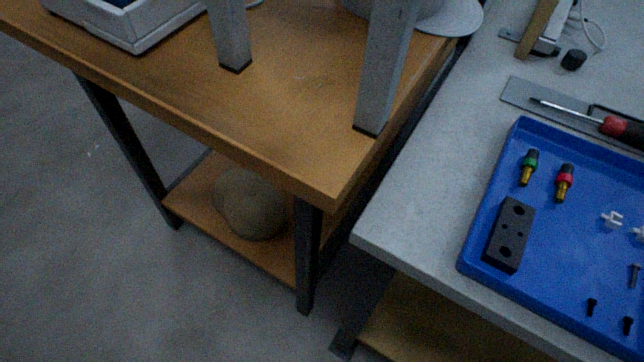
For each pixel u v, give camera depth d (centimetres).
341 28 59.7
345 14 62.1
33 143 150.4
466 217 45.7
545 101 56.5
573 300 39.7
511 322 38.9
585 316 38.7
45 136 152.8
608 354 37.0
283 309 115.5
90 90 77.2
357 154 44.6
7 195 135.9
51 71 176.1
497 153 51.9
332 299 117.8
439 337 87.8
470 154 51.7
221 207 112.0
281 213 106.7
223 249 126.5
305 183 42.1
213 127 46.4
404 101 51.3
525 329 38.4
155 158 148.0
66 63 56.5
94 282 118.4
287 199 115.8
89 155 147.8
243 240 107.3
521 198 47.2
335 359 107.7
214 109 48.2
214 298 116.8
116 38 52.1
